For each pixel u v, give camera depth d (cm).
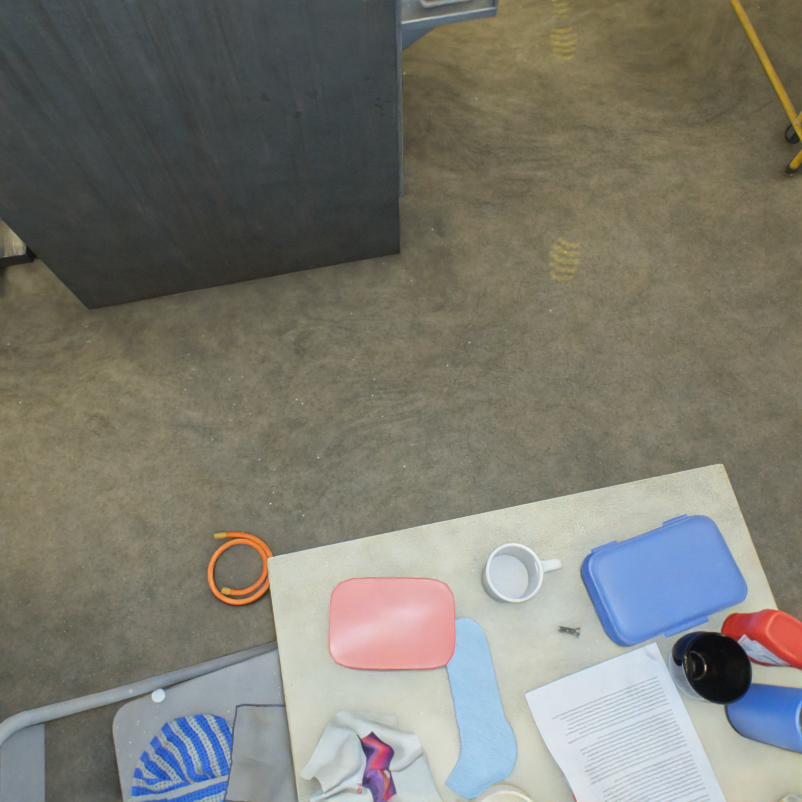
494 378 193.6
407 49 235.8
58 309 202.0
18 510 181.5
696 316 199.8
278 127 149.5
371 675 98.4
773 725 83.3
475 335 198.2
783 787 93.2
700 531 97.8
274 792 115.6
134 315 201.2
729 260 206.2
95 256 178.8
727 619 95.5
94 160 147.5
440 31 238.5
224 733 119.0
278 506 181.4
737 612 101.1
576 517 106.1
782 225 210.4
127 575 175.5
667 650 99.3
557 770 94.1
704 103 226.8
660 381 192.9
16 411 191.1
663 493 107.3
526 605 101.6
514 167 218.5
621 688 97.5
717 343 196.8
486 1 142.1
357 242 197.8
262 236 185.6
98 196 158.1
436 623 95.0
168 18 120.0
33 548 178.0
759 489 182.1
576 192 215.0
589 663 98.8
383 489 182.8
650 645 99.3
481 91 229.2
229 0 119.2
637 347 196.6
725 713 95.9
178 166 154.3
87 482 184.0
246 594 173.7
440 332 198.6
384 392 192.3
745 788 93.2
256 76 135.5
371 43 133.8
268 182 165.6
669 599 94.6
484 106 227.0
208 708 123.1
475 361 195.4
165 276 193.9
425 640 94.3
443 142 222.1
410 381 193.4
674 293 202.5
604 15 240.6
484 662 98.5
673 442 186.7
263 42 128.5
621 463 184.8
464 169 218.3
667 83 229.9
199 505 181.6
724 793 93.0
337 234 192.0
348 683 98.1
